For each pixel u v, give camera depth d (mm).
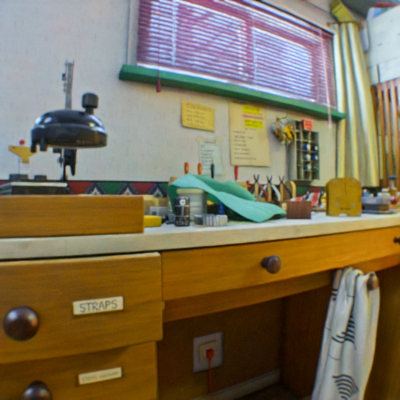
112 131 999
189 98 1132
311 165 1437
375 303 598
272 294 576
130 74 963
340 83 1496
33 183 506
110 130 996
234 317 1215
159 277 359
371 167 1436
